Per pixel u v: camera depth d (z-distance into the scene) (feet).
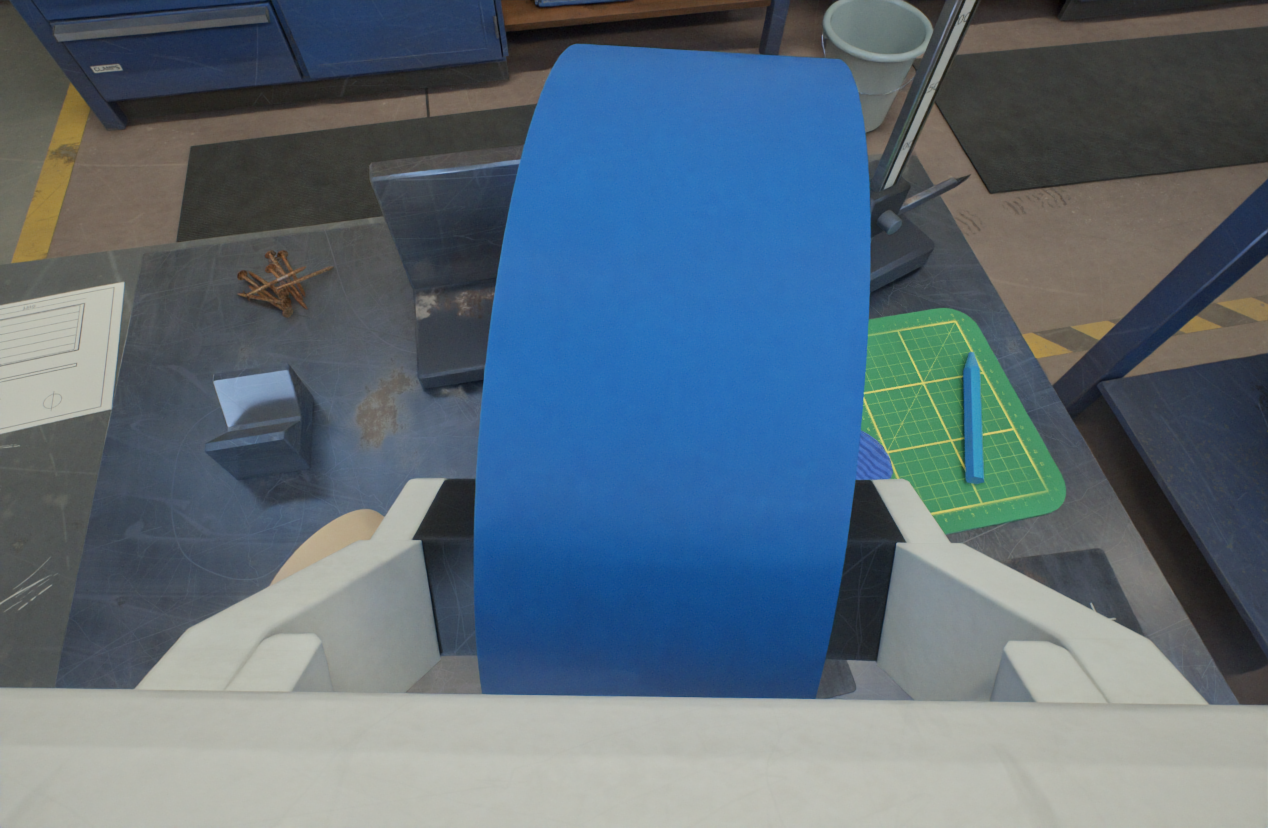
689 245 0.222
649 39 7.293
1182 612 1.462
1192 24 7.611
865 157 0.235
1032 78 7.046
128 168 6.183
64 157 6.235
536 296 0.221
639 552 0.221
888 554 0.262
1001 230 5.993
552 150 0.239
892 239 1.861
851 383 0.211
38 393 1.995
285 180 6.116
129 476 1.574
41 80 6.774
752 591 0.220
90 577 1.458
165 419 1.650
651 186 0.231
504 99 6.757
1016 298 5.614
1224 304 5.618
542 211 0.229
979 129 6.627
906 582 0.258
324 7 5.819
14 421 1.948
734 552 0.218
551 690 0.249
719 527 0.216
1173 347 5.395
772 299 0.216
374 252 1.925
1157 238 5.978
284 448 1.497
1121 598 1.448
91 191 6.032
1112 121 6.723
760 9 7.607
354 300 1.839
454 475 1.590
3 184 6.054
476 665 1.383
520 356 0.218
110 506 1.538
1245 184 6.340
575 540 0.222
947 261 1.946
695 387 0.214
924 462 1.618
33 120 6.479
